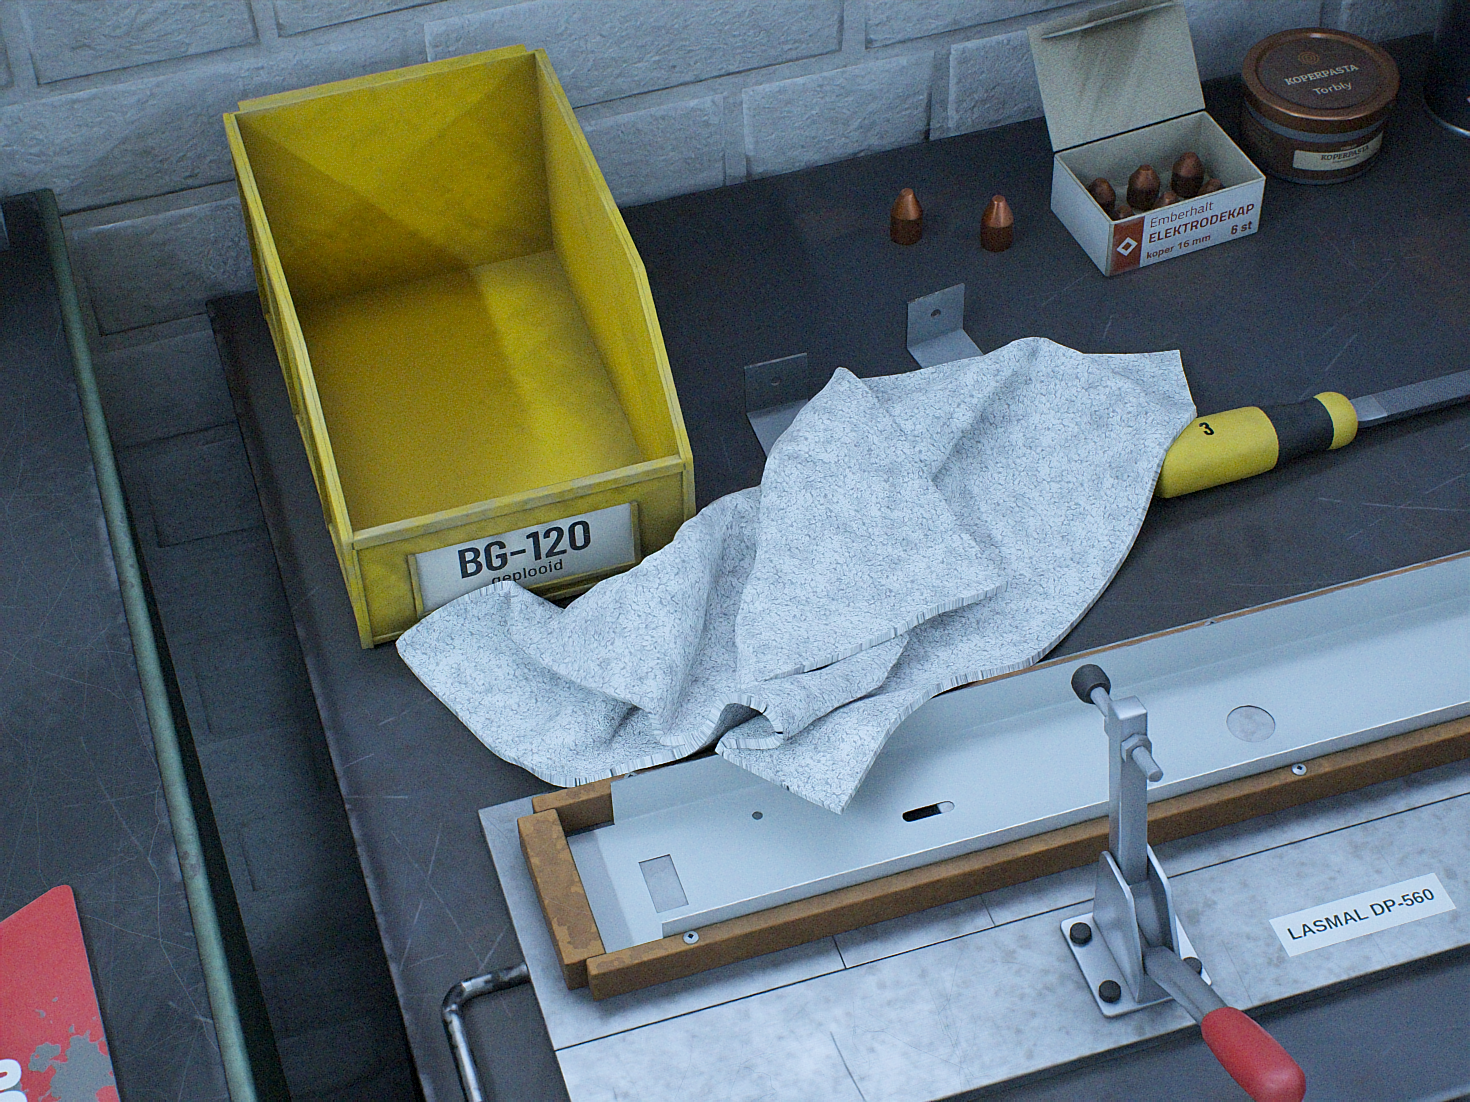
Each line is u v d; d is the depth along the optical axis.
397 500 1.185
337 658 1.131
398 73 1.211
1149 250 1.288
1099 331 1.263
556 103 1.195
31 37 1.180
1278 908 1.018
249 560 1.441
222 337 1.277
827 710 1.048
